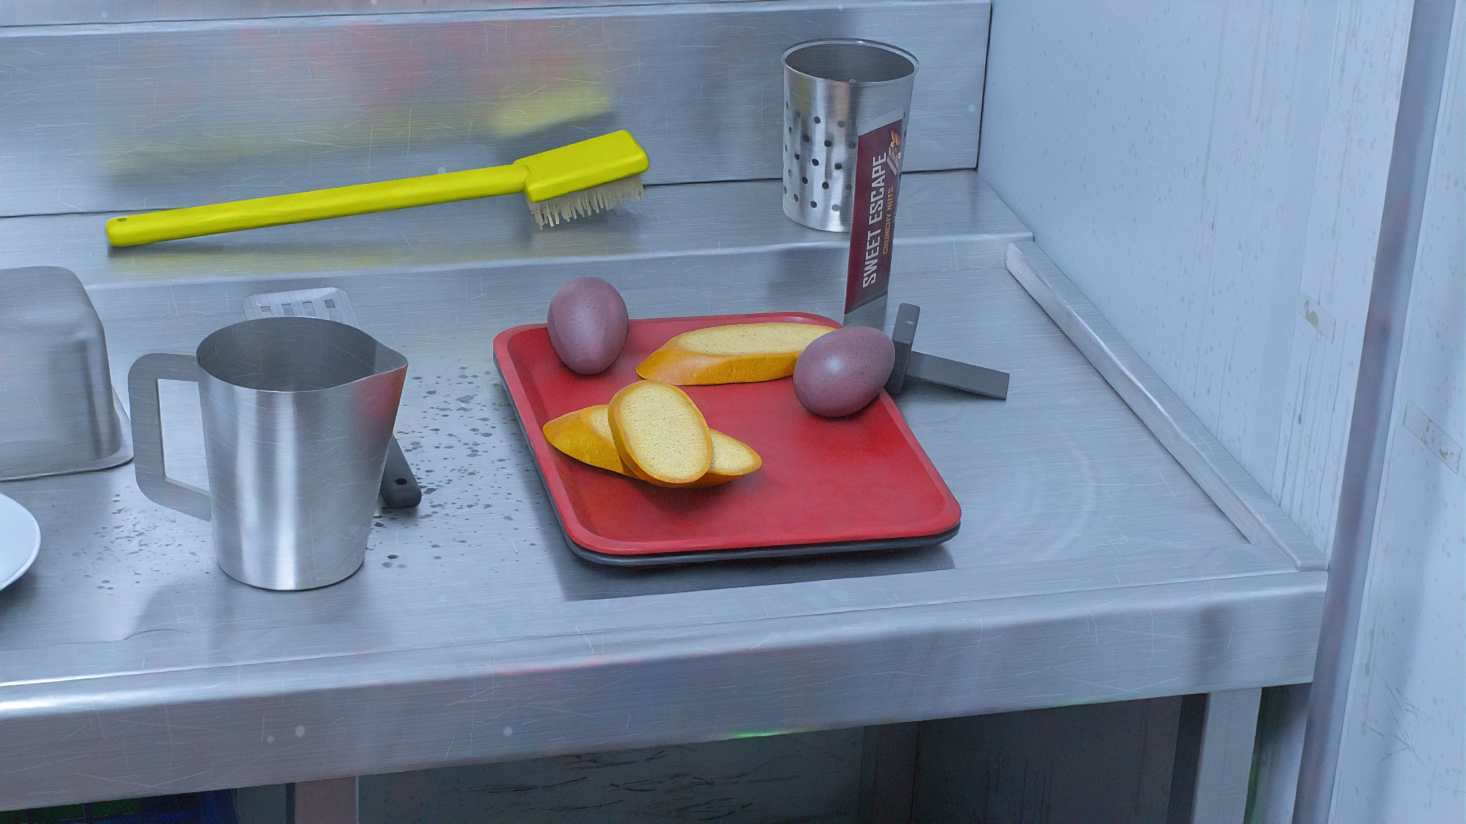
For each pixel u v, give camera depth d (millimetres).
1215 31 2193
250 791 2760
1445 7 1765
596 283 2292
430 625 1935
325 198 2446
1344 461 2045
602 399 2261
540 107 2537
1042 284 2472
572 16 2512
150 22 2435
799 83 2480
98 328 2130
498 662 1898
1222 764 2127
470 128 2529
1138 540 2128
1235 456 2209
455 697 1897
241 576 2003
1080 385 2352
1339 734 1969
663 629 1939
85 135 2446
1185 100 2250
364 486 1995
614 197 2565
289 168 2502
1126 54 2348
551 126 2547
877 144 2375
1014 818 2699
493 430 2230
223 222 2424
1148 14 2303
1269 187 2126
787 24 2564
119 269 2378
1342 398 2042
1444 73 1792
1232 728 2117
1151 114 2310
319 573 1999
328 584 2008
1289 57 2083
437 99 2511
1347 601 1925
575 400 2257
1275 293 2126
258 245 2434
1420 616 1959
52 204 2462
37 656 1877
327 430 1951
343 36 2467
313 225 2477
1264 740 2194
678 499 2124
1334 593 1927
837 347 2225
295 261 2410
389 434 1992
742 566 2065
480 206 2532
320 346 2037
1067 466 2226
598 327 2273
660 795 2879
